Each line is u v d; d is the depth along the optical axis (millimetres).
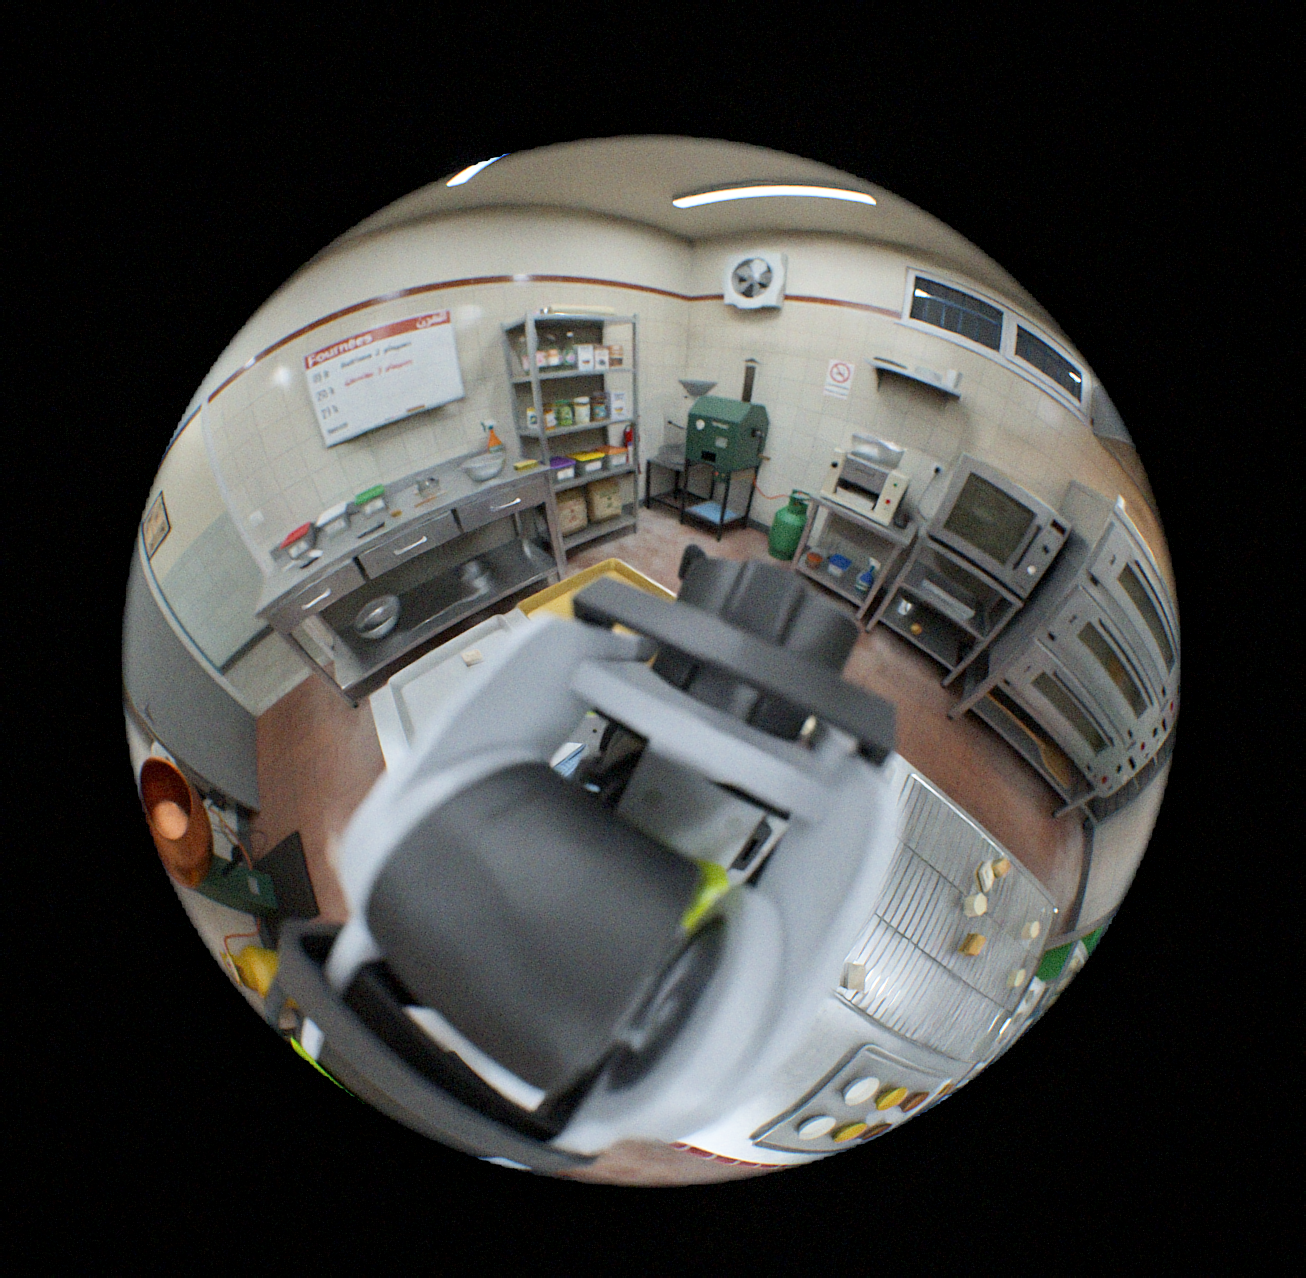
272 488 861
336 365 732
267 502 875
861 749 65
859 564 2236
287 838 855
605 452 2049
